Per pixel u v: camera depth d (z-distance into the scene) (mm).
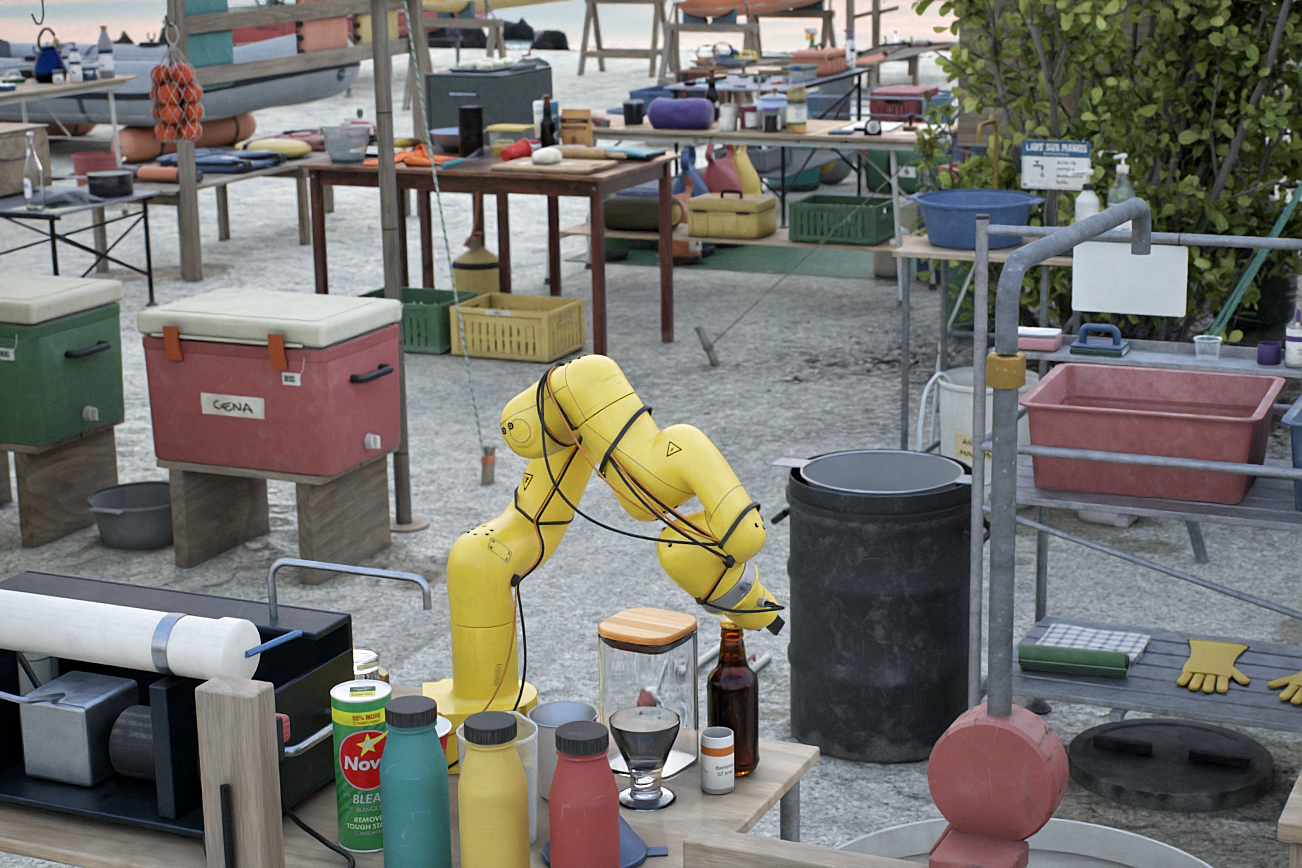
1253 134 7426
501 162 8606
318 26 11333
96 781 2624
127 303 9952
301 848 2505
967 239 6315
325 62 11385
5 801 2614
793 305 9628
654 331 9137
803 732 4763
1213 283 7236
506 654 2709
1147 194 7296
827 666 4667
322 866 2458
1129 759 4586
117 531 6252
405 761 2352
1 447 6263
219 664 2459
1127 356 4208
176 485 6044
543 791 2622
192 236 10391
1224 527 6304
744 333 9065
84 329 6315
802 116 9527
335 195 13216
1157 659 4604
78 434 6375
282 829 2367
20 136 9677
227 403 5909
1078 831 2589
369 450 6004
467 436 7483
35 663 2756
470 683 2708
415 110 12189
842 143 9453
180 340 5923
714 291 9982
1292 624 5494
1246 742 4653
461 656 2706
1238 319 8654
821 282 10151
